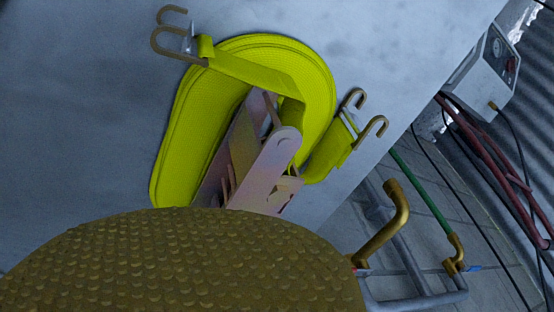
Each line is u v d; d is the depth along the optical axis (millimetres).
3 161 149
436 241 834
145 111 162
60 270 69
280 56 154
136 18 127
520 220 1127
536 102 1134
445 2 161
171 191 197
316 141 204
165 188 193
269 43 150
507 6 1162
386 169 1011
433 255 767
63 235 87
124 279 70
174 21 134
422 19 166
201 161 187
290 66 159
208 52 125
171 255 84
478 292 753
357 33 164
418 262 703
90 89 142
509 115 1249
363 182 772
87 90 142
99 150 169
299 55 156
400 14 161
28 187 168
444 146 1519
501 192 1222
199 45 130
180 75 154
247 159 144
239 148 155
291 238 98
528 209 1108
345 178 248
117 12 122
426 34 174
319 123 191
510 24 1238
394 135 229
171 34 138
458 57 193
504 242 1192
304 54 159
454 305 654
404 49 178
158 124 170
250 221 106
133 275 73
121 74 143
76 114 149
